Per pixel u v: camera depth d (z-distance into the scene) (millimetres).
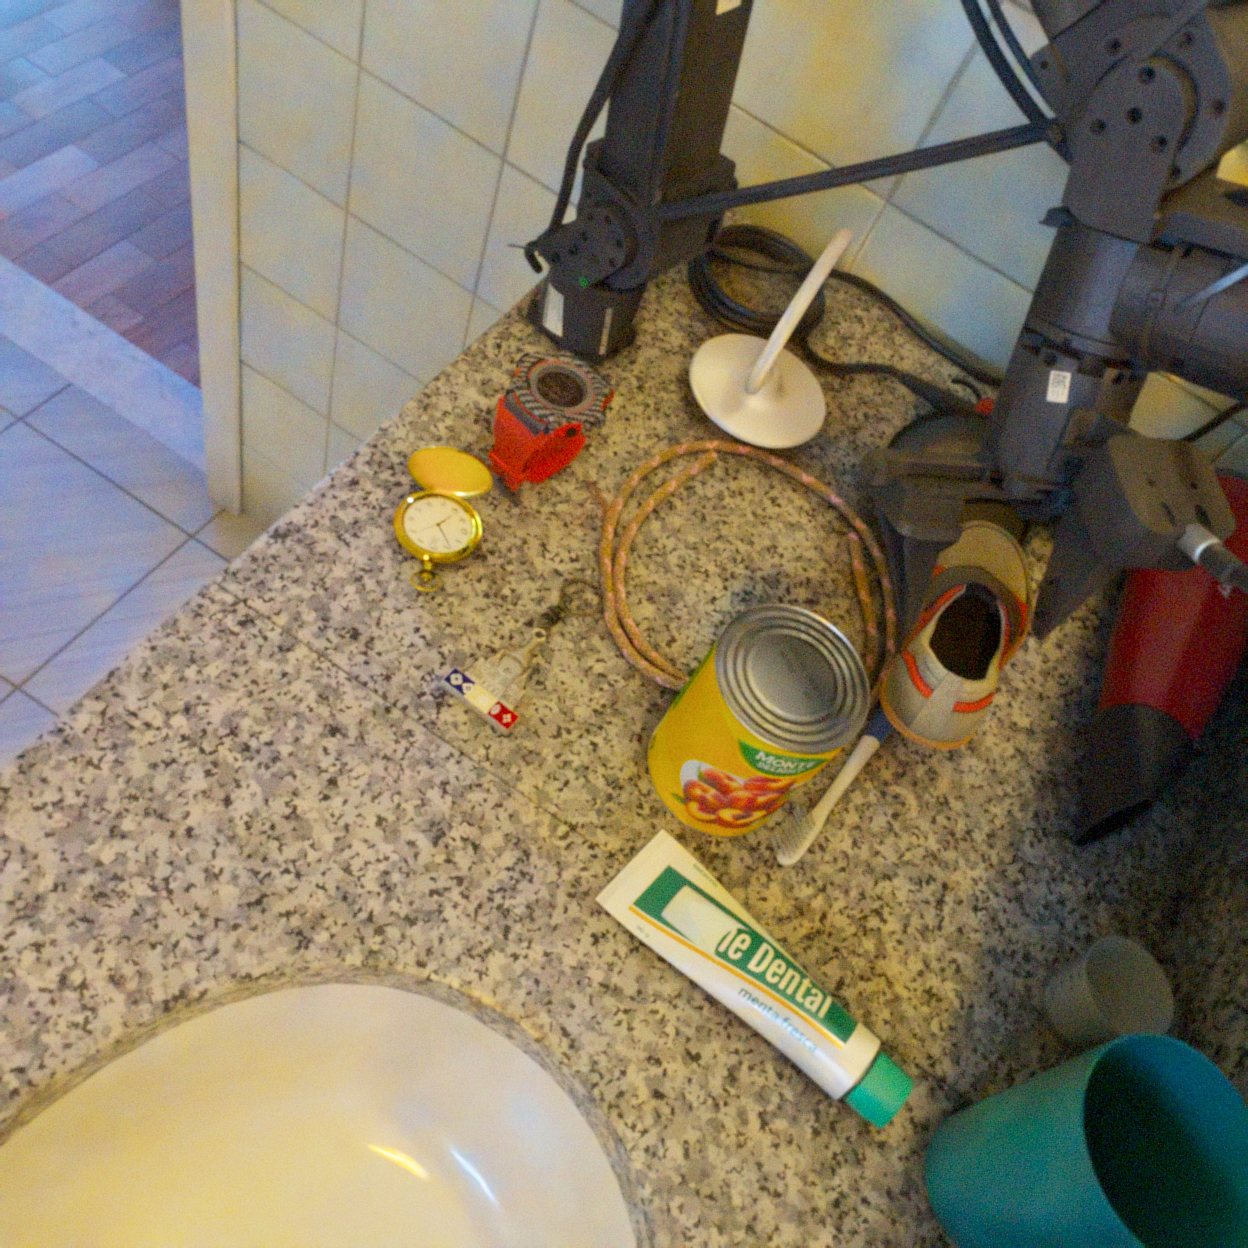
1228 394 431
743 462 693
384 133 976
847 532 688
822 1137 487
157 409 1612
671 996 500
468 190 973
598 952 501
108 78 1949
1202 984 547
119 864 460
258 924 464
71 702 1352
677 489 664
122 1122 514
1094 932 585
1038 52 411
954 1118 488
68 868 453
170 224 1811
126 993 436
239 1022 506
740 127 808
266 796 493
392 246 1065
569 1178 531
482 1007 480
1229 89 372
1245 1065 484
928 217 784
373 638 551
